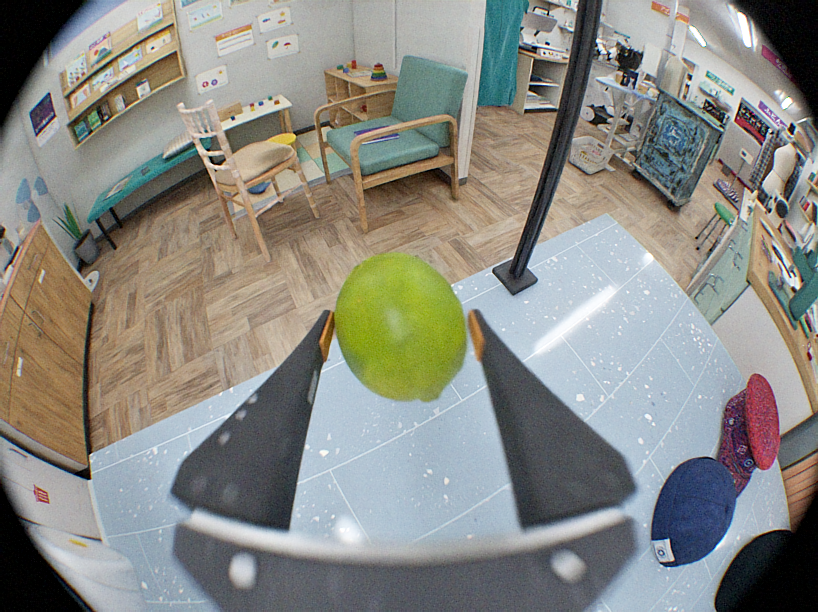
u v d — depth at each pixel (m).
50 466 0.434
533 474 0.066
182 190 2.053
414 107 1.518
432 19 1.173
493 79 1.598
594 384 0.413
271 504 0.058
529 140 2.430
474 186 1.918
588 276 0.536
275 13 1.399
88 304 1.229
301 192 1.884
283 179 1.977
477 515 0.316
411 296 0.117
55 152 0.868
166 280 1.470
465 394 0.411
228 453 0.067
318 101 2.280
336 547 0.053
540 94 3.019
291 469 0.074
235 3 1.135
